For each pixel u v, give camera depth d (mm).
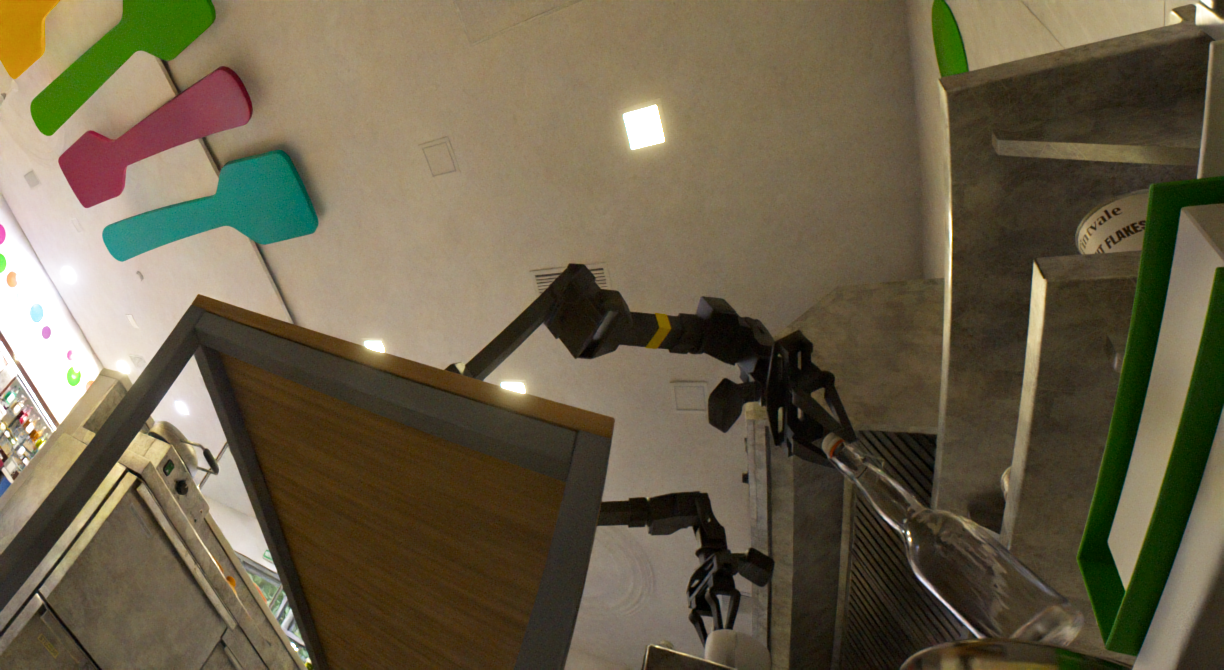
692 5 1404
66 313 9091
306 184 3623
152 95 4360
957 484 413
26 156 7360
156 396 608
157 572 1347
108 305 7701
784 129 1246
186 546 1362
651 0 1531
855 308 788
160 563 1354
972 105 324
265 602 1981
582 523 262
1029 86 268
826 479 946
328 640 882
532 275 2487
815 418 356
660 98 1628
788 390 402
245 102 3434
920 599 667
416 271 3175
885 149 970
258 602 1963
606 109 1850
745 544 1812
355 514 601
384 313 3566
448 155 2645
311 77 3176
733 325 493
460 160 2600
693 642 2261
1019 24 397
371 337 3779
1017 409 330
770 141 1302
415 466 472
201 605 1389
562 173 2142
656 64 1600
